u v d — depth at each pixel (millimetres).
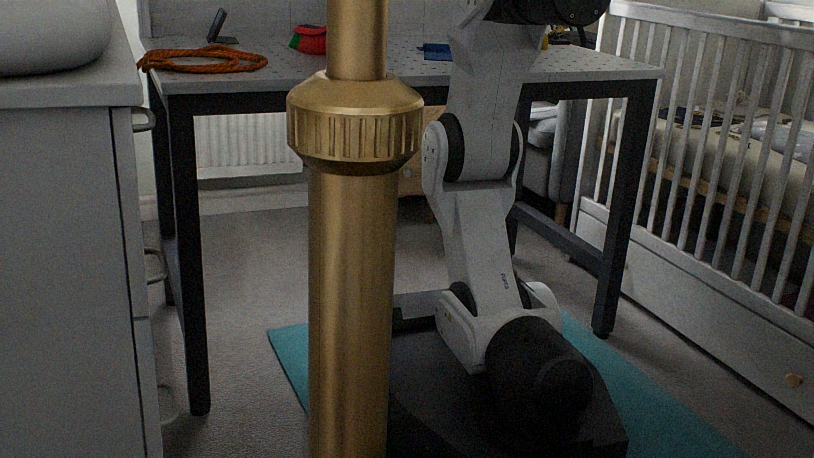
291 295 2189
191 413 1636
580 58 1850
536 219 2261
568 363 1246
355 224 196
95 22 713
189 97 1371
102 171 715
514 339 1319
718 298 1894
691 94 1925
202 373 1595
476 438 1323
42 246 721
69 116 686
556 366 1240
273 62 1584
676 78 1970
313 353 218
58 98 666
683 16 1916
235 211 2799
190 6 1871
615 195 1896
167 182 1958
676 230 2492
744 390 1830
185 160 1412
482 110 1417
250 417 1637
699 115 2241
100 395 801
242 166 2682
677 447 1593
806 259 2323
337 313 207
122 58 802
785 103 2448
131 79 699
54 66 689
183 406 1663
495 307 1466
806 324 1658
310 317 215
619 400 1747
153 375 817
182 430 1584
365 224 197
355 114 179
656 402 1747
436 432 1334
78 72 718
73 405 794
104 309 767
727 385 1847
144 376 814
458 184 1550
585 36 2591
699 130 2074
